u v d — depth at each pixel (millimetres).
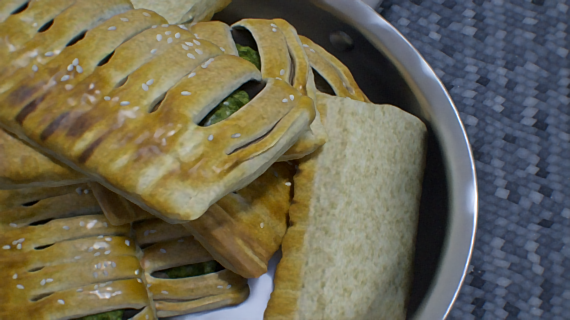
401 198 364
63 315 357
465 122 430
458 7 447
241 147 278
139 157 264
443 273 362
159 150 265
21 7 286
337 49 419
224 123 272
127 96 272
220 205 329
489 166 424
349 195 326
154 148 265
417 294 374
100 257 363
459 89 435
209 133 270
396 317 359
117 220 335
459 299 407
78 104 270
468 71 437
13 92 269
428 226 393
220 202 329
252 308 406
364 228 336
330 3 398
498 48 440
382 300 348
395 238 359
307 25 424
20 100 269
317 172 327
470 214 366
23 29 279
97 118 269
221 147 271
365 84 422
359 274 332
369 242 339
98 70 276
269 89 285
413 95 390
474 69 438
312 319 312
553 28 442
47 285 359
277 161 328
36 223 373
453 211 370
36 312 357
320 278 314
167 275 398
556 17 444
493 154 425
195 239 388
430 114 383
